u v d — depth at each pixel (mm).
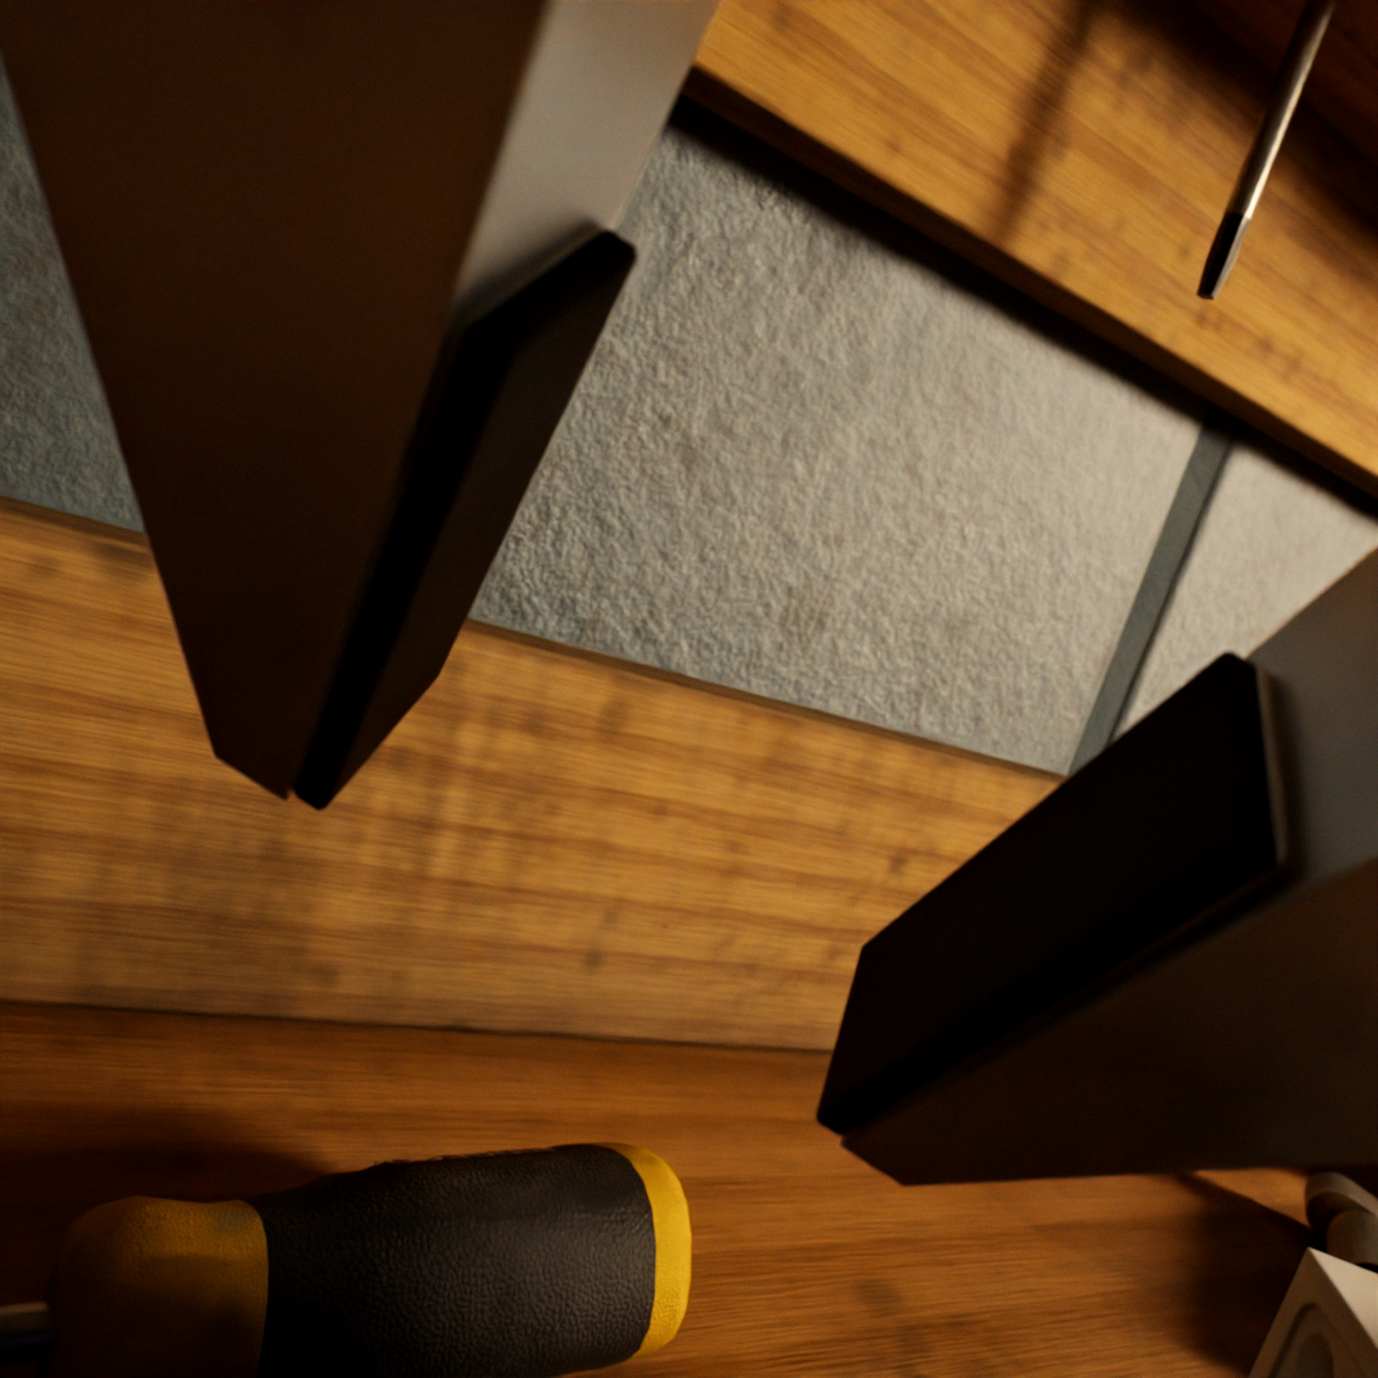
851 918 290
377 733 62
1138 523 337
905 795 287
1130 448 327
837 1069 64
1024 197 259
